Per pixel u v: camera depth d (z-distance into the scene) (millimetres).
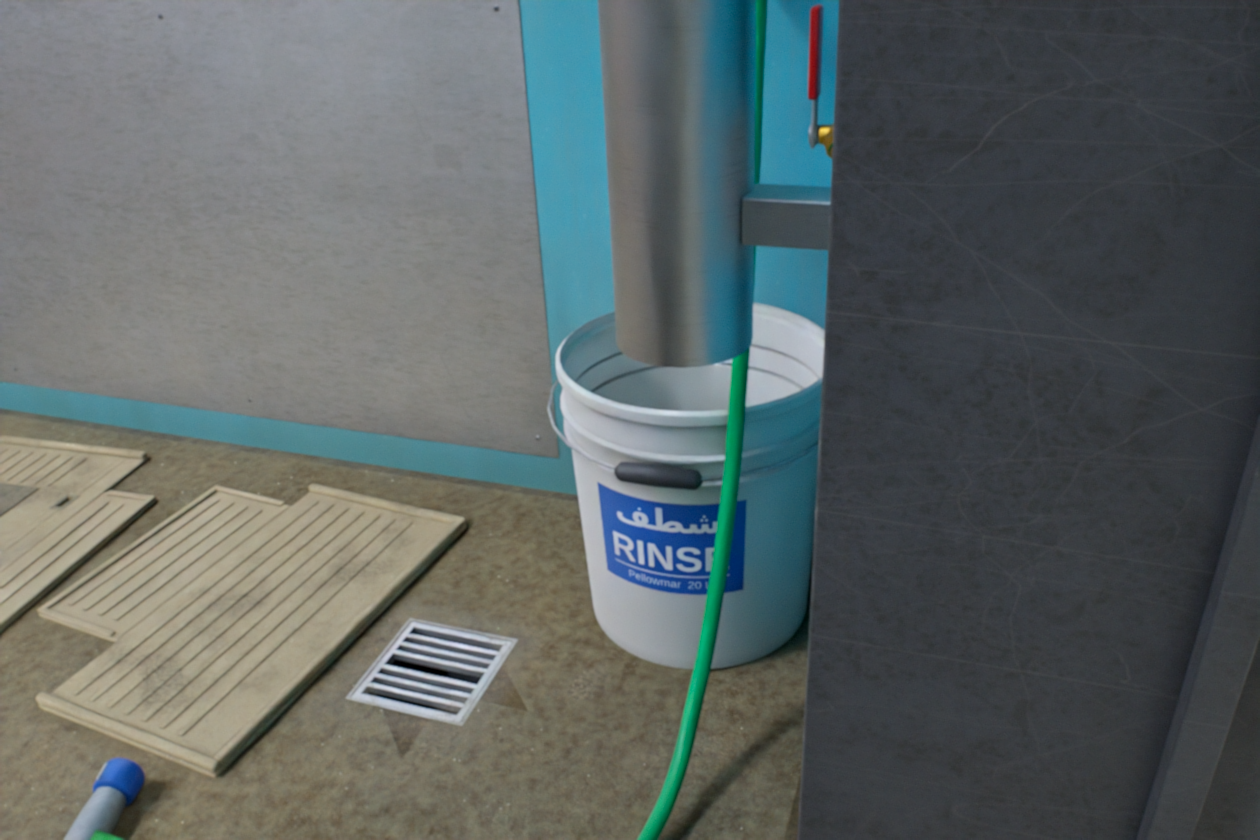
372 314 1479
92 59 1430
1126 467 334
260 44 1332
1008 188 306
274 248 1481
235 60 1356
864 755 430
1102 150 292
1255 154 280
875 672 407
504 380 1457
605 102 405
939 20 291
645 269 419
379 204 1388
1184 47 273
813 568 395
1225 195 287
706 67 378
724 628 1134
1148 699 372
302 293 1503
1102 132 290
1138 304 309
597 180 1271
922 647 394
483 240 1362
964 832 432
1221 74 273
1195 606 349
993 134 300
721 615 1123
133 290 1612
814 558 392
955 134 304
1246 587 327
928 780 425
